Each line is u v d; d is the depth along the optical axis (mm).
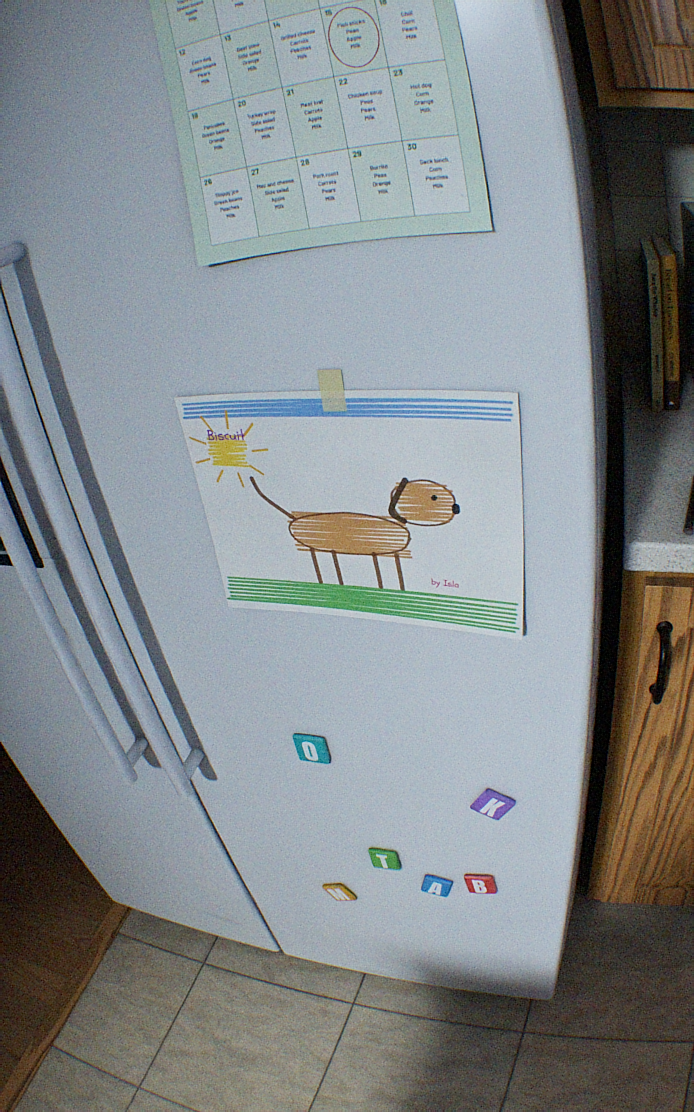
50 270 564
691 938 1154
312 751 792
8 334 553
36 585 720
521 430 517
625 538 763
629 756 940
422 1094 1007
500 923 911
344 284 498
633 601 828
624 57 701
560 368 481
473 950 983
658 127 979
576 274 441
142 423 625
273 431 585
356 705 737
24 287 582
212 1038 1159
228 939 1365
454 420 529
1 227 553
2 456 709
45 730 1004
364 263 484
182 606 739
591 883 1170
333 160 445
